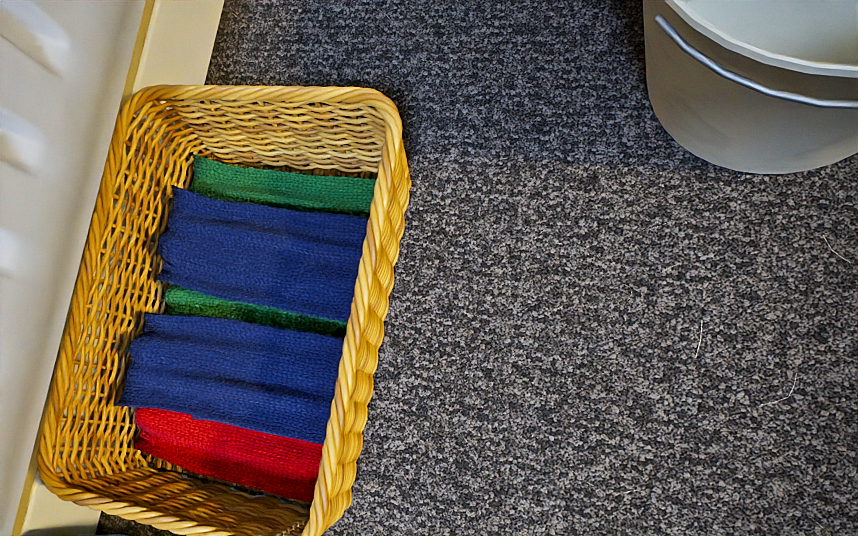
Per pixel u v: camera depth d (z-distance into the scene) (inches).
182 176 23.84
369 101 18.39
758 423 18.03
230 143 23.00
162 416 22.37
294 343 20.58
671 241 19.46
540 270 20.59
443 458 20.69
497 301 20.88
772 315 18.31
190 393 21.06
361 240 20.32
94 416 21.77
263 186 23.03
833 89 13.00
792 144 16.20
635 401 19.13
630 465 18.92
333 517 18.78
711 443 18.33
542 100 21.39
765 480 17.78
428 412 21.07
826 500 17.26
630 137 20.30
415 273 21.91
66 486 19.83
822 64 12.05
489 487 20.10
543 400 19.97
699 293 19.01
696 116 17.04
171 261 22.26
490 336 20.79
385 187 17.73
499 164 21.53
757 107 14.78
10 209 13.59
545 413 19.89
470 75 22.33
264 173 22.81
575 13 21.46
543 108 21.34
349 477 20.08
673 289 19.25
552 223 20.69
